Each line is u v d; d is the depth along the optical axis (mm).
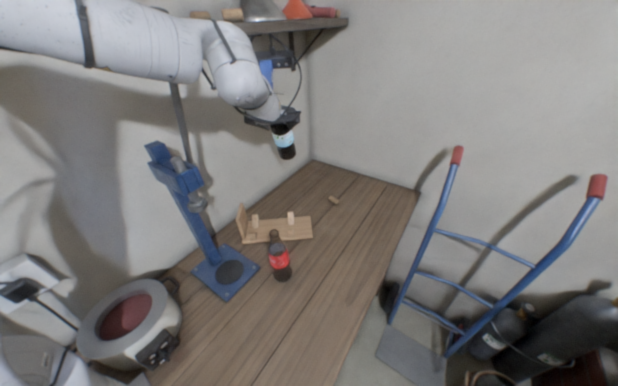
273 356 543
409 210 932
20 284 429
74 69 435
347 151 1136
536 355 965
